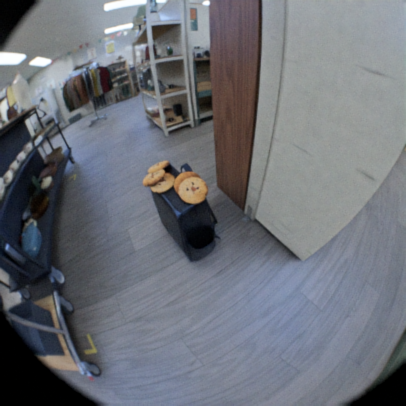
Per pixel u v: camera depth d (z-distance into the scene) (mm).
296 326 441
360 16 99
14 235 312
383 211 844
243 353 371
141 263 693
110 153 1536
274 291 594
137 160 1394
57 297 309
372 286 470
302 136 412
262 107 482
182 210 487
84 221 850
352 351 219
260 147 584
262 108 484
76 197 1021
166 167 649
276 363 307
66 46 1434
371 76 174
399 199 902
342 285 542
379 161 242
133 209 963
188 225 543
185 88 1533
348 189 346
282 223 674
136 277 630
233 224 891
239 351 380
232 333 452
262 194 711
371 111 215
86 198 1019
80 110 3351
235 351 381
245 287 621
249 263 713
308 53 264
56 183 849
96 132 2139
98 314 416
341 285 544
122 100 4067
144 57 1427
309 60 274
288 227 648
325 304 492
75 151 1696
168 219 609
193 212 531
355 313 394
